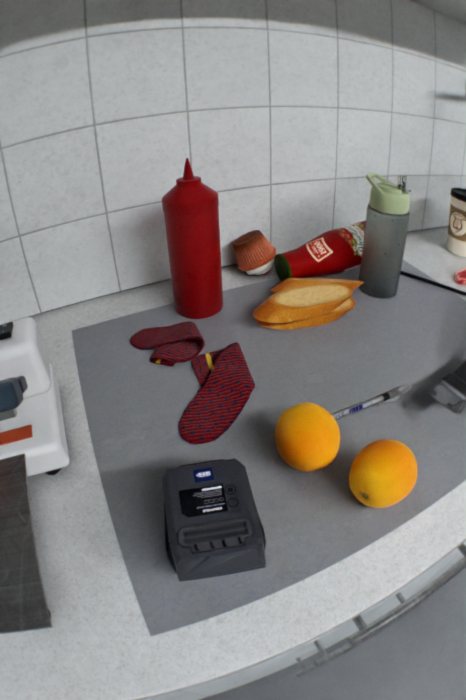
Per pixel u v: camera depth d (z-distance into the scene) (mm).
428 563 289
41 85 454
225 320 615
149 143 577
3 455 354
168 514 282
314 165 711
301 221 771
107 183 588
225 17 489
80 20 415
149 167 601
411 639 835
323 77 609
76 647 240
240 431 440
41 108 476
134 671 227
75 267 644
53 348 577
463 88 718
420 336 563
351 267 700
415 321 595
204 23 486
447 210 921
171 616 272
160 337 571
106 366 538
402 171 795
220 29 500
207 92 561
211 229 546
